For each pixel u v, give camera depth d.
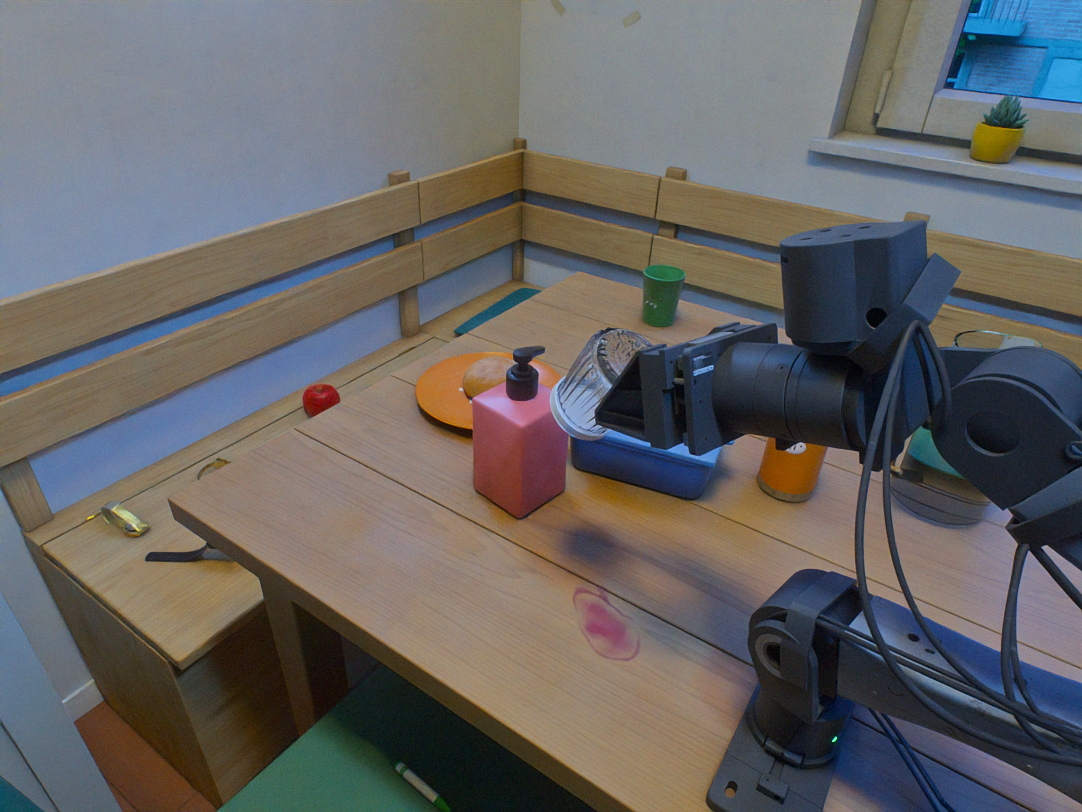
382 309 1.699
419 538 0.750
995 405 0.345
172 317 1.260
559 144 1.848
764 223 1.581
